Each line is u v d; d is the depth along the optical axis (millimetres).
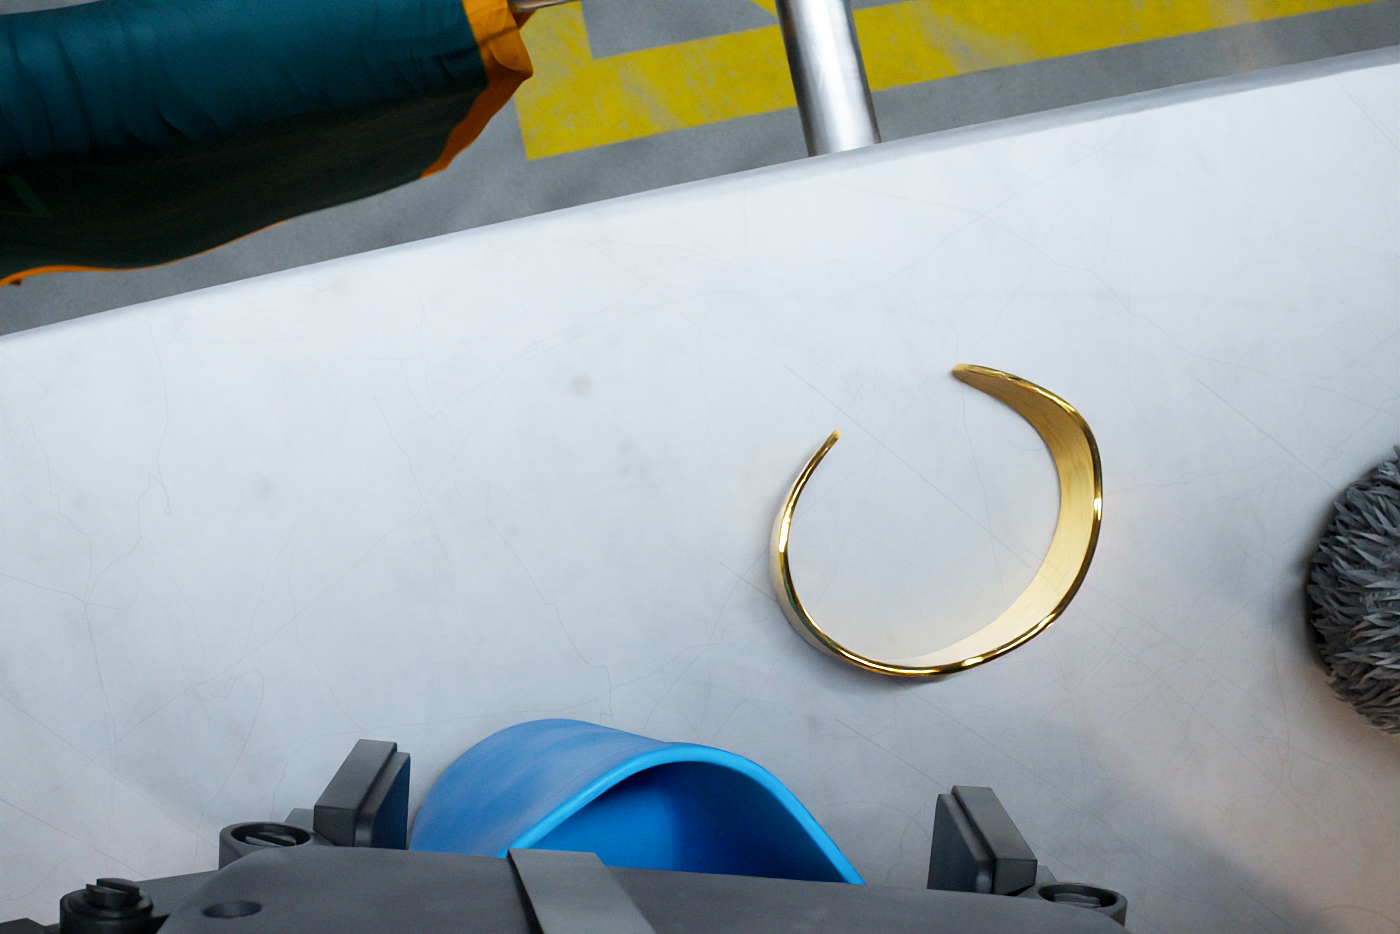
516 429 346
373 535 341
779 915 183
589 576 350
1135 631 374
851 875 257
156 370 331
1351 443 384
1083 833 373
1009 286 366
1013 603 368
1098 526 354
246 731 337
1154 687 376
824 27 409
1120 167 371
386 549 341
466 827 280
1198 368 376
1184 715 377
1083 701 372
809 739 360
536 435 347
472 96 442
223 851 224
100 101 373
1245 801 381
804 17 409
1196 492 377
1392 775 389
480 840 266
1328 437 383
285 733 338
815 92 411
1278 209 379
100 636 330
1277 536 381
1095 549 353
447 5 384
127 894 210
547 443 347
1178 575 376
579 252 348
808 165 358
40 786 328
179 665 334
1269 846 383
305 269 338
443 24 386
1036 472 369
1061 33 1221
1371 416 385
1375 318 385
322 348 338
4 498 326
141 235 525
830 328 359
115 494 330
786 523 341
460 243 343
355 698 341
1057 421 358
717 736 356
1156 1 1236
